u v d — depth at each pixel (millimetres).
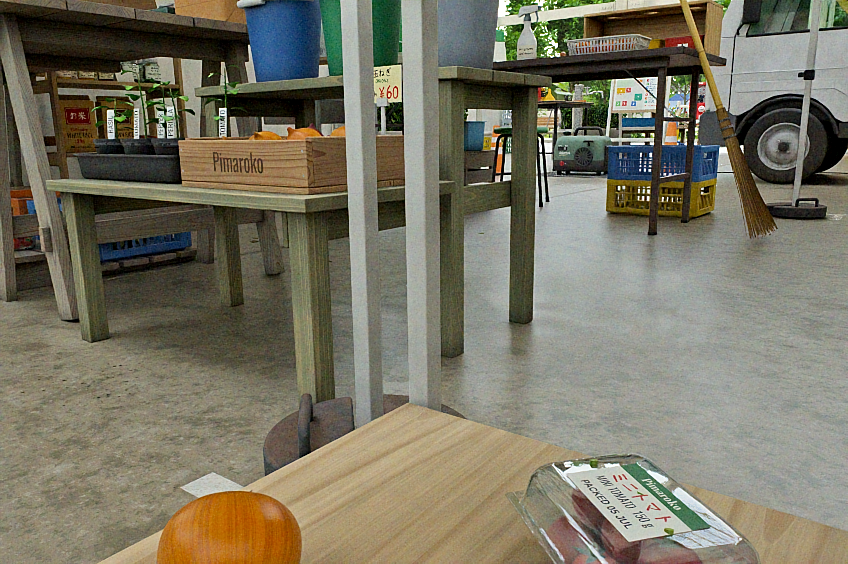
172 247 2175
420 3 525
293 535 331
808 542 394
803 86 4697
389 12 1381
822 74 4619
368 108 733
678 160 3104
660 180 2638
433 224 571
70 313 1507
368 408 802
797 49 4681
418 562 380
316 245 933
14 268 1705
